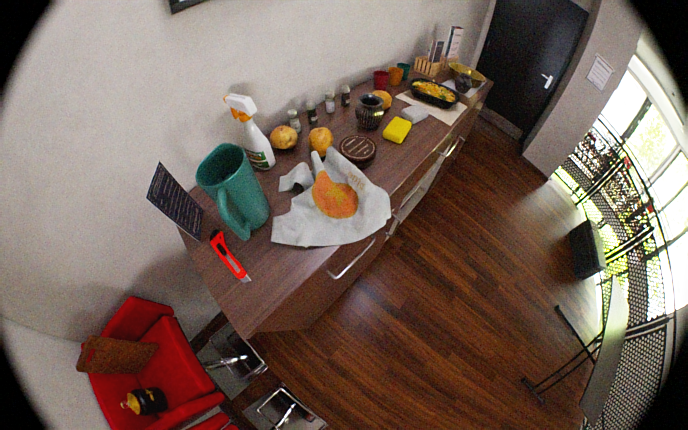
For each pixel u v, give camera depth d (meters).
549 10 0.549
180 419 0.272
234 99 0.373
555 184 1.722
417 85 0.743
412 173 0.556
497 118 2.077
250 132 0.450
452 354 1.021
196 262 0.424
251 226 0.447
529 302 1.118
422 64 0.876
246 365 0.997
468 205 1.555
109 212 0.323
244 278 0.405
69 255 0.220
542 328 0.992
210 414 0.671
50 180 0.124
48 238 0.143
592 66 0.492
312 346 1.088
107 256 0.356
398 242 1.410
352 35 0.589
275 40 0.427
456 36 0.799
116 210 0.342
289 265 0.426
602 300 0.847
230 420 0.746
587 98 0.749
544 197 1.614
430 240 1.412
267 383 0.958
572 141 1.165
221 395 0.487
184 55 0.283
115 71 0.170
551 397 0.647
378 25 0.620
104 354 0.251
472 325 1.100
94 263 0.314
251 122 0.436
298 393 0.937
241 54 0.392
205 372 0.530
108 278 0.376
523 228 1.436
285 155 0.583
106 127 0.224
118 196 0.333
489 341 1.028
